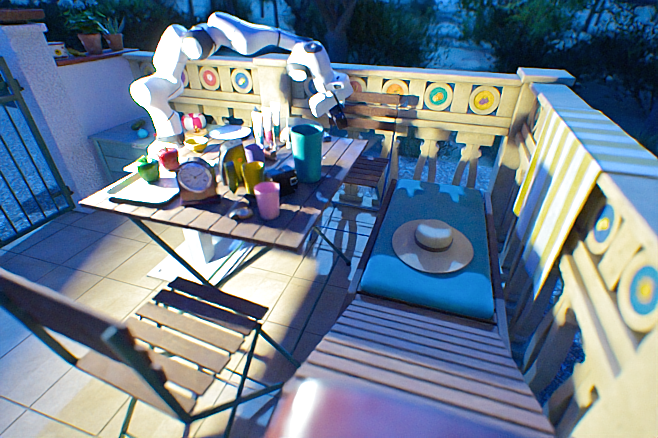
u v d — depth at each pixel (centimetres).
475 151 213.5
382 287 138.6
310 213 112.4
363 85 211.7
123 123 253.5
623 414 58.2
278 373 144.7
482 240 165.7
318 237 226.3
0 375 142.8
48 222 238.3
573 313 97.2
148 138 227.6
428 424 34.6
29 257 206.6
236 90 244.6
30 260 204.3
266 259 207.0
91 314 61.0
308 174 127.8
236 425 127.0
